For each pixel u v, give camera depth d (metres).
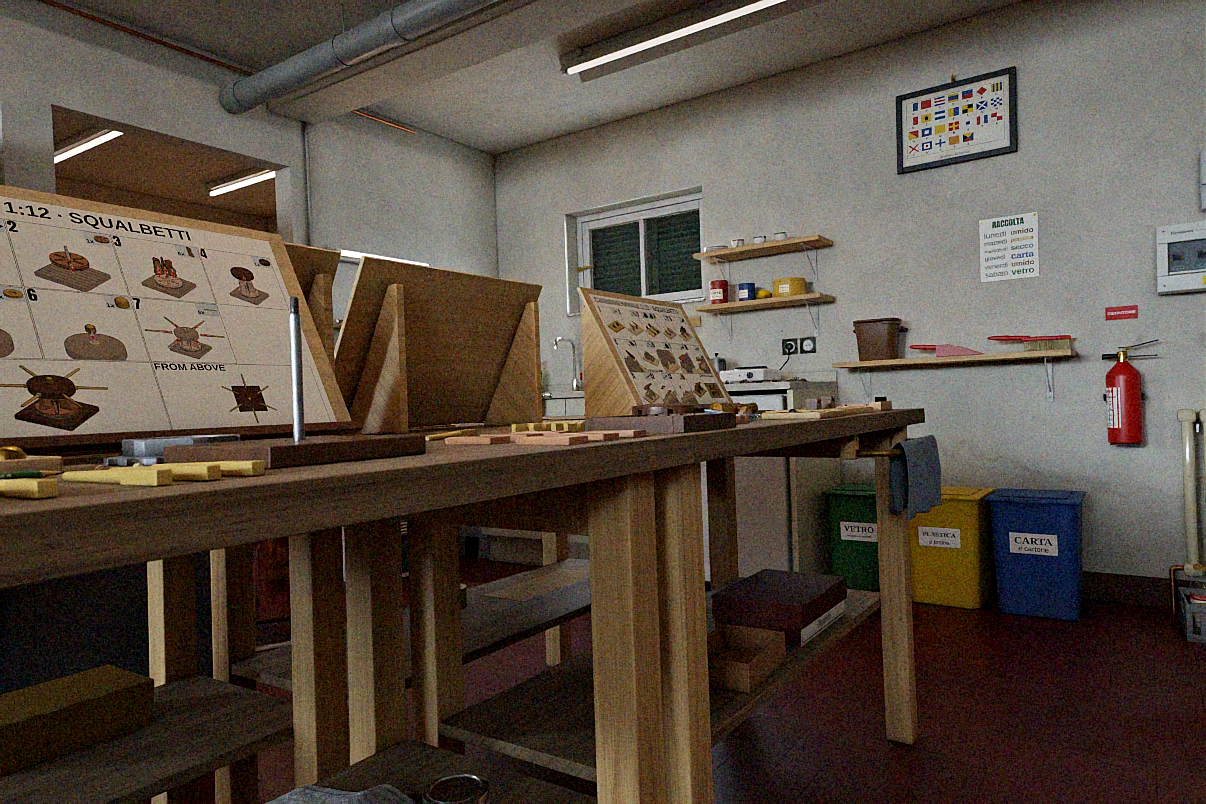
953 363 3.377
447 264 4.506
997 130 3.253
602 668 0.920
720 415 1.077
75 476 0.551
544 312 4.657
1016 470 3.251
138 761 1.168
